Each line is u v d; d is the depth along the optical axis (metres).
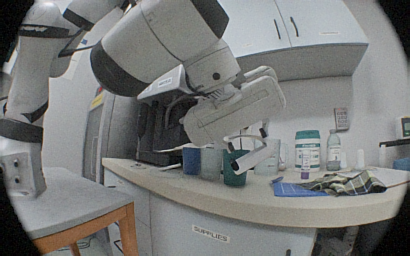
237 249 0.217
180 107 0.736
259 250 0.195
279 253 0.174
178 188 0.305
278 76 0.750
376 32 0.390
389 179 0.138
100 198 0.240
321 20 0.416
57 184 0.215
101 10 0.244
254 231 0.212
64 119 0.812
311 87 0.691
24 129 0.122
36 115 0.153
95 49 0.123
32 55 0.113
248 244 0.210
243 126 0.268
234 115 0.260
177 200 0.300
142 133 0.504
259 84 0.236
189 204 0.281
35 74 0.134
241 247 0.215
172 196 0.310
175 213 0.315
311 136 0.503
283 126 0.755
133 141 0.791
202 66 0.205
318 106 0.657
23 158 0.111
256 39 0.589
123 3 0.296
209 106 0.247
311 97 0.686
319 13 0.419
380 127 0.409
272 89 0.238
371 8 0.365
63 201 0.161
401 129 0.257
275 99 0.245
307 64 0.580
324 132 0.618
